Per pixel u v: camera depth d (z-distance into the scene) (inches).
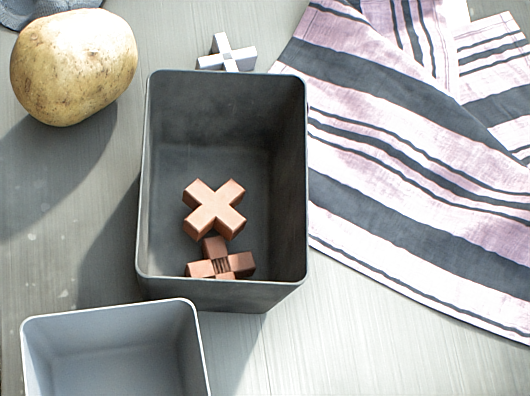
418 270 14.84
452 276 14.79
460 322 14.54
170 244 15.05
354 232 15.11
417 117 15.33
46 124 16.05
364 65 15.83
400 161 15.22
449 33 16.47
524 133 15.77
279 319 14.61
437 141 15.23
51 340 13.15
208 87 13.61
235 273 14.28
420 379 14.20
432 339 14.44
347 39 16.03
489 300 14.57
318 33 16.34
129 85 16.33
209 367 14.32
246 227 15.15
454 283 14.74
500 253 14.73
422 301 14.63
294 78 13.18
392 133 15.21
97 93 14.42
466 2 16.91
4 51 16.65
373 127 15.33
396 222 15.16
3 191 15.56
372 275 14.82
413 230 15.07
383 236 15.07
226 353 14.41
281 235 13.94
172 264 14.91
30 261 15.06
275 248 14.37
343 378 14.22
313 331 14.52
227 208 13.98
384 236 15.07
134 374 14.22
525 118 15.88
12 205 15.46
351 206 15.29
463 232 14.77
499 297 14.59
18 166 15.74
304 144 12.72
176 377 14.15
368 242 15.04
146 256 14.46
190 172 15.56
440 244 14.90
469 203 15.05
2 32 16.81
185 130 15.09
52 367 14.17
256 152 15.63
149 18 16.88
